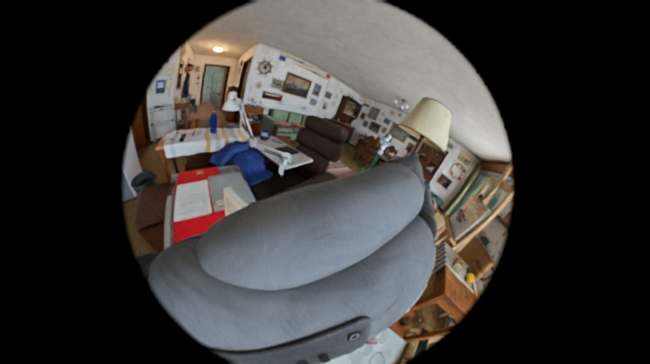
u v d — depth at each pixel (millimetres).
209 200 584
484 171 2016
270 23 1038
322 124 1236
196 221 464
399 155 4627
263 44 1863
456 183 3161
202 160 1028
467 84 685
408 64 1195
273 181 1145
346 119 5560
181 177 603
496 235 816
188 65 1593
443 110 530
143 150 1147
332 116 4524
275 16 855
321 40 1464
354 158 4204
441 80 1033
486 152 1641
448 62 629
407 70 1372
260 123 3010
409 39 689
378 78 2337
